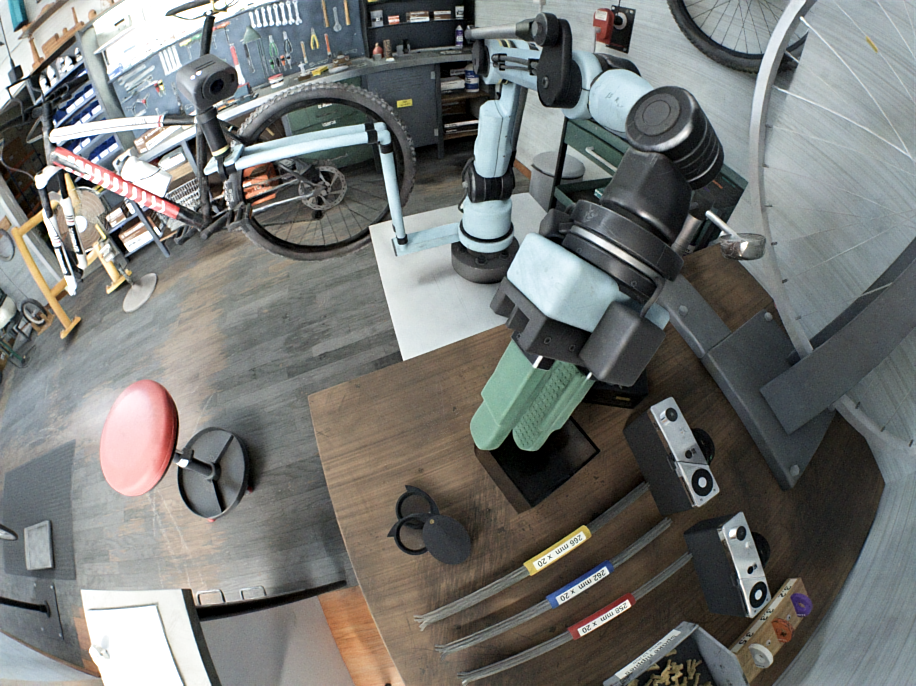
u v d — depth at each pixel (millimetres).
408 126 2109
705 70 756
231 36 1333
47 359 1300
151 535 830
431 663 202
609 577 247
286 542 929
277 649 476
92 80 768
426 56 1759
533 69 235
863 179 215
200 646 219
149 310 1573
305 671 501
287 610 627
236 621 424
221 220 808
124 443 571
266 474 1072
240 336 1451
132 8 678
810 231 351
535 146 2011
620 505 279
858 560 168
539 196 1654
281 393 1279
